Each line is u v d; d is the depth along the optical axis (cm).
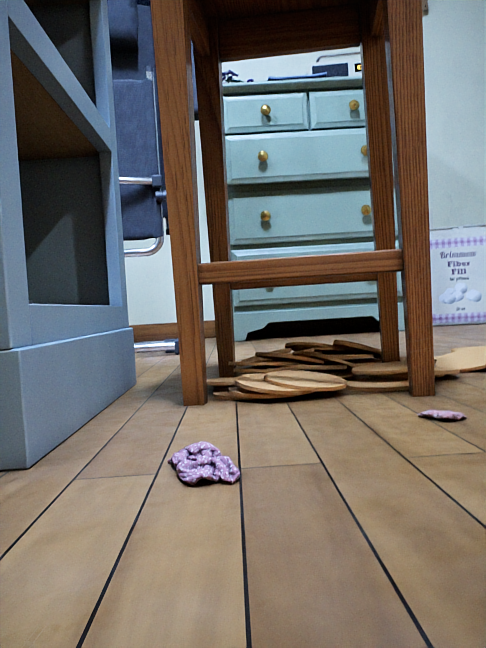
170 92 65.9
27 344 46.1
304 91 191.0
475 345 123.3
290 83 187.1
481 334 155.1
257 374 73.8
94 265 89.7
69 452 47.8
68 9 88.4
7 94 45.0
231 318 93.1
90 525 30.7
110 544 28.0
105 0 88.8
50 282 89.6
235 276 66.8
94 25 85.9
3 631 20.7
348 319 226.6
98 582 24.1
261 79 226.8
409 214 63.5
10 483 39.7
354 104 186.3
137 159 150.5
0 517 32.9
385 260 64.7
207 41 88.9
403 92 62.8
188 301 66.9
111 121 87.6
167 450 46.4
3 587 24.2
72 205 89.3
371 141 88.6
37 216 89.3
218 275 67.1
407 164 63.2
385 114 88.2
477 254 206.7
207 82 91.1
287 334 218.6
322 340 170.9
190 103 67.1
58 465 43.8
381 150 88.5
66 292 89.7
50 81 59.6
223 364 93.3
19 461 43.0
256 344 171.3
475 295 207.1
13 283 43.8
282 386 66.7
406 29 62.5
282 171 185.7
